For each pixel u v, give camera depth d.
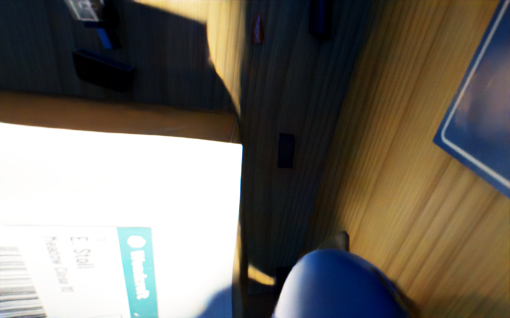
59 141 0.112
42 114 0.136
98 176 0.121
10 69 0.152
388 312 0.084
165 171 0.134
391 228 0.145
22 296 0.131
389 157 0.155
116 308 0.158
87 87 0.170
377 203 0.163
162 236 0.144
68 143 0.113
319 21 0.189
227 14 0.178
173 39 0.174
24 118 0.129
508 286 0.080
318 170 0.283
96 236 0.129
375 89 0.184
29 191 0.110
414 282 0.122
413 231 0.127
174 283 0.166
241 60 0.197
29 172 0.110
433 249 0.112
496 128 0.090
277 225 0.303
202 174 0.144
